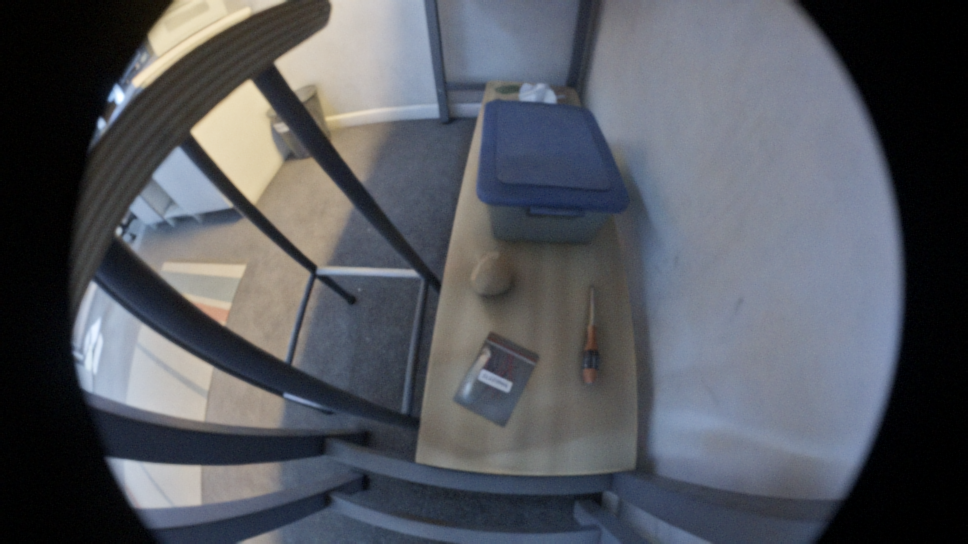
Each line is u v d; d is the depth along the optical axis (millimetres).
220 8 298
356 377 576
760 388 167
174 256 787
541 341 405
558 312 426
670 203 377
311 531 384
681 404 301
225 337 101
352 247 746
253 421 502
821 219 105
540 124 446
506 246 484
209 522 97
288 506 224
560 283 449
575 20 600
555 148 410
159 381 499
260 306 660
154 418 90
